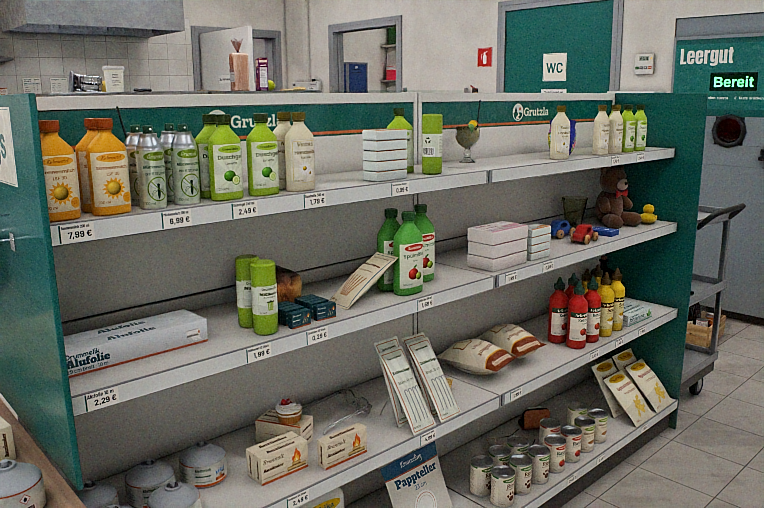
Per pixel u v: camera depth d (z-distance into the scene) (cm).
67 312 143.8
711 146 416.4
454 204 224.1
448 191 221.1
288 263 181.9
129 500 144.2
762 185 397.4
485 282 189.7
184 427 167.9
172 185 136.6
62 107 136.2
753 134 396.7
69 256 142.3
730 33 399.7
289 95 173.2
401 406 181.1
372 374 210.5
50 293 103.6
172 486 137.4
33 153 99.0
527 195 251.4
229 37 622.7
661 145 271.4
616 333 248.8
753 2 386.3
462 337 238.3
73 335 132.3
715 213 267.3
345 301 165.7
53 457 119.9
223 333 147.8
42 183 99.8
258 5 703.7
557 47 488.5
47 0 497.7
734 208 278.5
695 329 381.6
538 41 499.5
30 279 111.6
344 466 160.7
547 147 255.4
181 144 130.0
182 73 658.5
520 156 233.7
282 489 151.2
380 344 182.9
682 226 270.1
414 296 174.1
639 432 260.1
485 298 243.8
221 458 153.5
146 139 125.3
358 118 190.3
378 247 177.5
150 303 157.9
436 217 219.1
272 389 184.9
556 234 241.6
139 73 629.5
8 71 553.2
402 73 609.6
